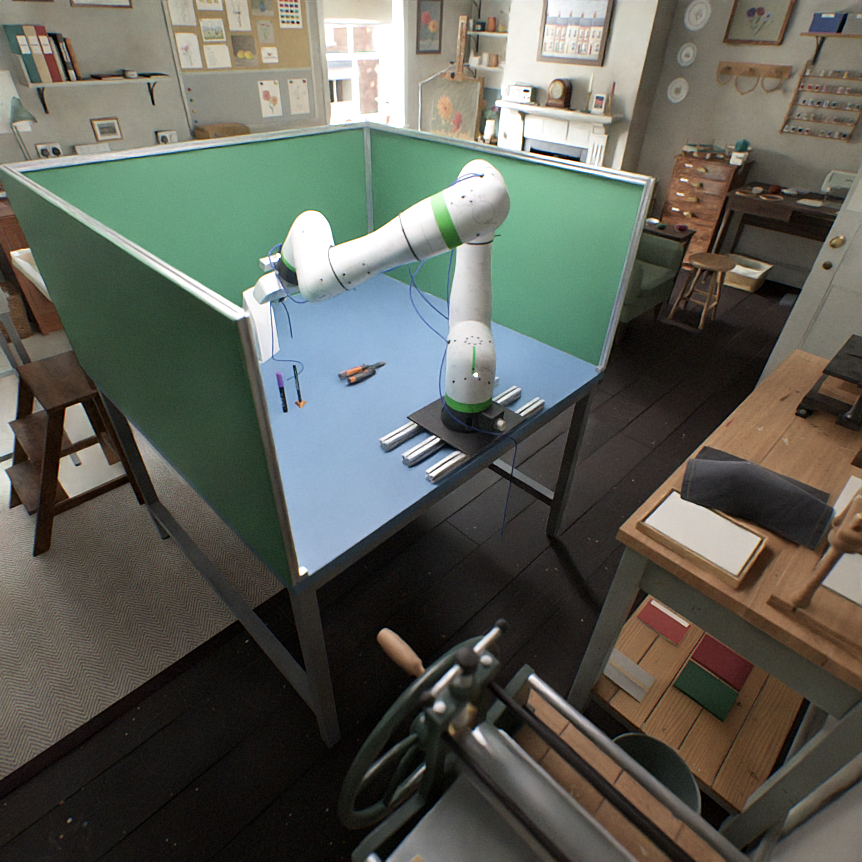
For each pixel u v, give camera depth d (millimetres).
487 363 1398
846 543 951
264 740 1707
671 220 4911
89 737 1700
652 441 2968
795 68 4173
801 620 1079
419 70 5726
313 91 5002
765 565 1202
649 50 4562
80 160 1550
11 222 3324
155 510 2174
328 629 2018
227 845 1490
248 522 1155
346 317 2151
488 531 2422
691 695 1640
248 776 1626
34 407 3071
